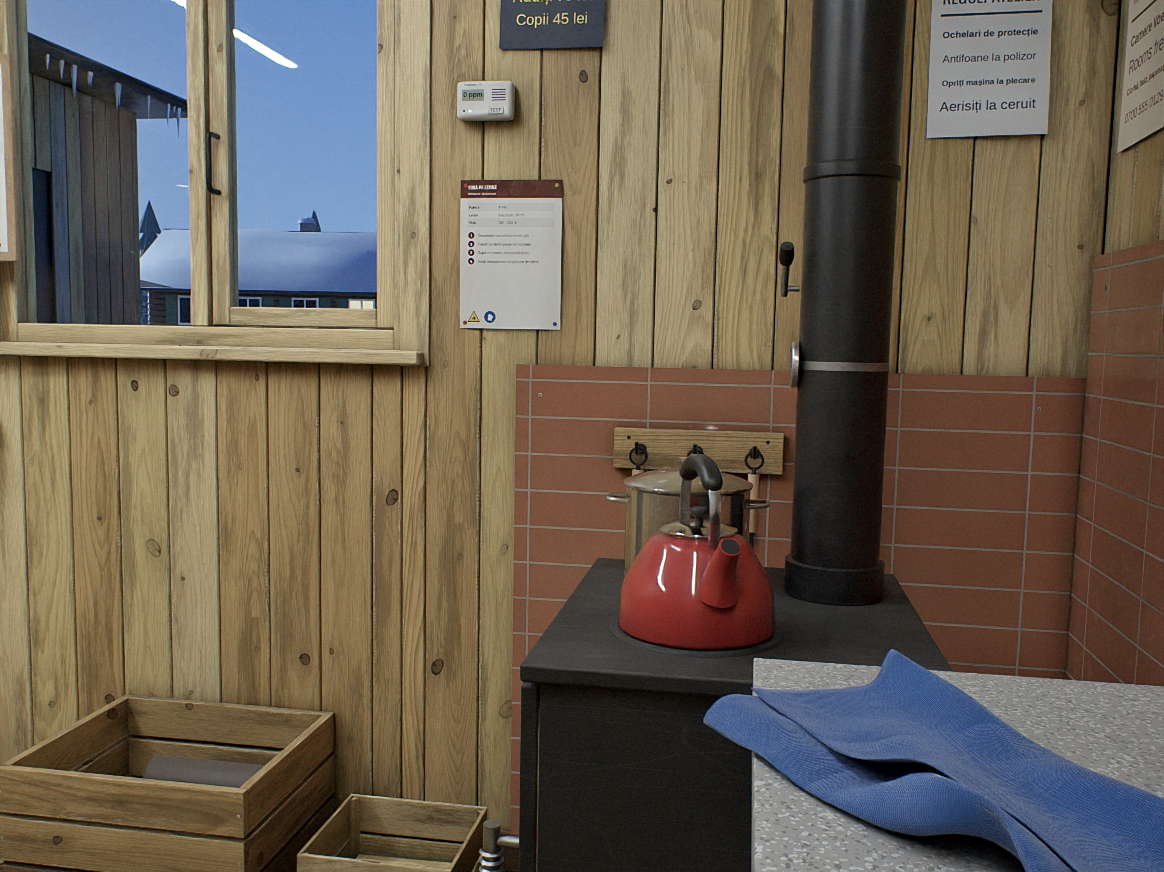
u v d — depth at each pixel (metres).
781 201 1.937
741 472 1.951
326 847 1.999
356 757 2.193
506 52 1.997
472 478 2.090
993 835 0.420
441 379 2.082
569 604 1.402
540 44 1.978
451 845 2.101
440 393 2.085
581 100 1.981
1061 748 0.562
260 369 2.146
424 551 2.125
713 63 1.933
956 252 1.891
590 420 2.013
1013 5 1.834
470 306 2.053
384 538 2.135
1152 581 1.513
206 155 2.168
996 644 1.923
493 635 2.115
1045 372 1.886
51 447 2.246
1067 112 1.838
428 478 2.106
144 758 2.255
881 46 1.357
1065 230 1.857
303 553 2.169
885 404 1.433
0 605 2.305
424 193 2.043
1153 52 1.637
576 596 1.447
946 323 1.906
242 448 2.170
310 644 2.186
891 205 1.395
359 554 2.148
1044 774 0.507
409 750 2.171
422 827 2.108
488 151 2.022
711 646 1.189
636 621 1.227
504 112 1.974
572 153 1.994
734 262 1.961
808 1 1.895
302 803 2.041
